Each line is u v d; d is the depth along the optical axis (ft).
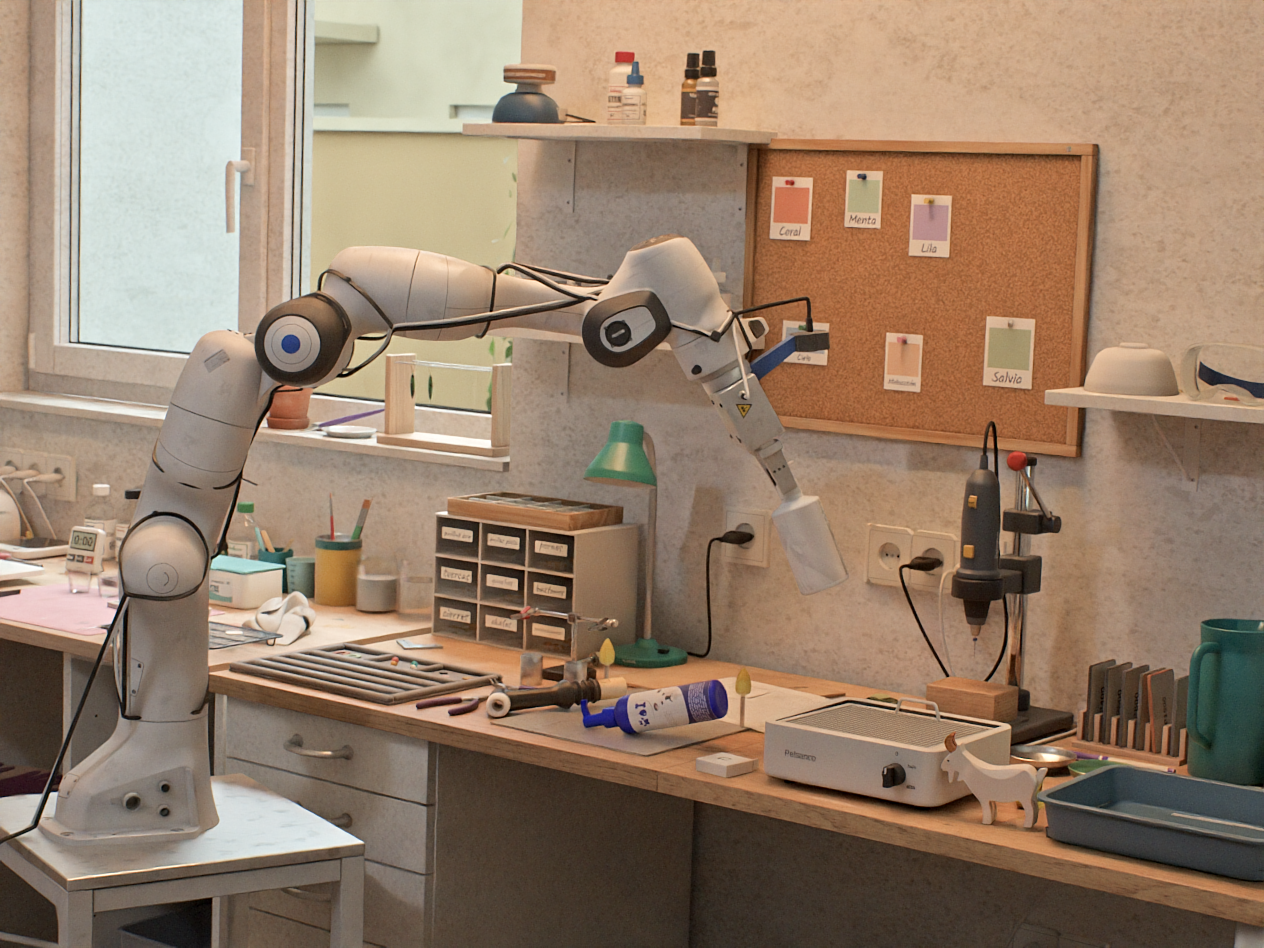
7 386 15.896
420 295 9.734
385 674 11.184
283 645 11.985
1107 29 10.577
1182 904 8.312
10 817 10.110
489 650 12.056
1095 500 10.773
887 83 11.280
